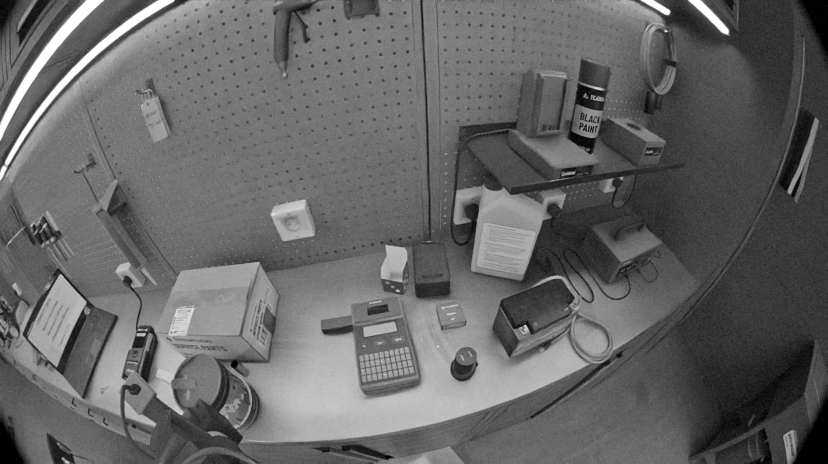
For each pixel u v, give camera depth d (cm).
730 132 34.6
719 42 27.0
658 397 96.5
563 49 48.1
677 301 50.5
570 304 46.5
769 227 52.8
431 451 103.3
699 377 92.5
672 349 115.8
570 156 42.1
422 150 58.8
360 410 43.7
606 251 58.2
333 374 49.5
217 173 50.6
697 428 68.1
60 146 28.1
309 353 53.1
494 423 70.5
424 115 53.8
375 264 72.1
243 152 49.6
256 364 50.4
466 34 44.3
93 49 20.3
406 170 61.2
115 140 36.6
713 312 94.6
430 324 57.6
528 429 106.2
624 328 49.4
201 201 53.3
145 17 24.1
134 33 25.6
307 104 47.2
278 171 54.3
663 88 50.3
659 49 48.1
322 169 56.6
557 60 49.7
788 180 34.5
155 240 55.5
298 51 40.5
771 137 20.5
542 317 45.0
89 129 31.4
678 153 56.0
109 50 24.4
